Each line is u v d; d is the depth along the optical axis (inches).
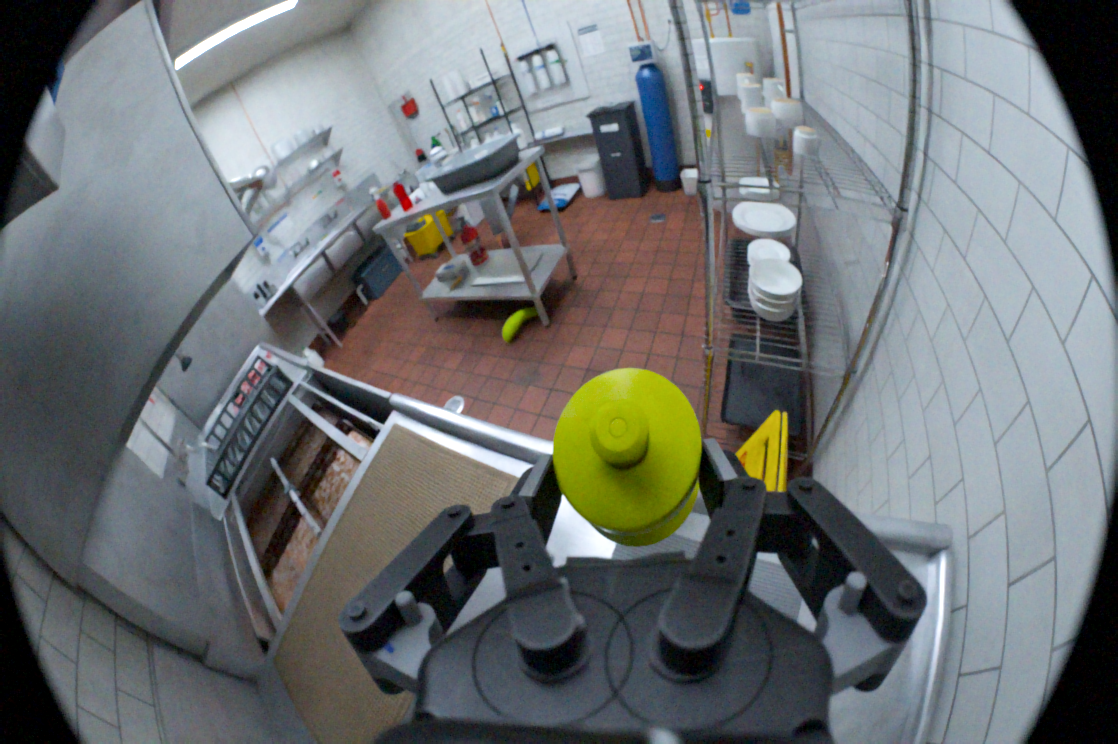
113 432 6.47
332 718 11.28
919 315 12.68
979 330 6.31
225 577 19.21
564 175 132.40
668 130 91.23
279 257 105.97
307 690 12.56
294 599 17.33
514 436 18.70
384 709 11.57
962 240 6.92
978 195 4.64
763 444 26.53
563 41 84.57
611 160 104.03
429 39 97.47
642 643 1.98
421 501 19.31
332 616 15.77
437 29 92.98
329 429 28.11
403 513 19.17
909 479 12.42
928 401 11.34
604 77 92.77
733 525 2.63
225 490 29.55
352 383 29.79
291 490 27.33
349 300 143.42
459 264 92.90
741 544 2.37
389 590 2.76
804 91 31.64
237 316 59.82
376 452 23.45
